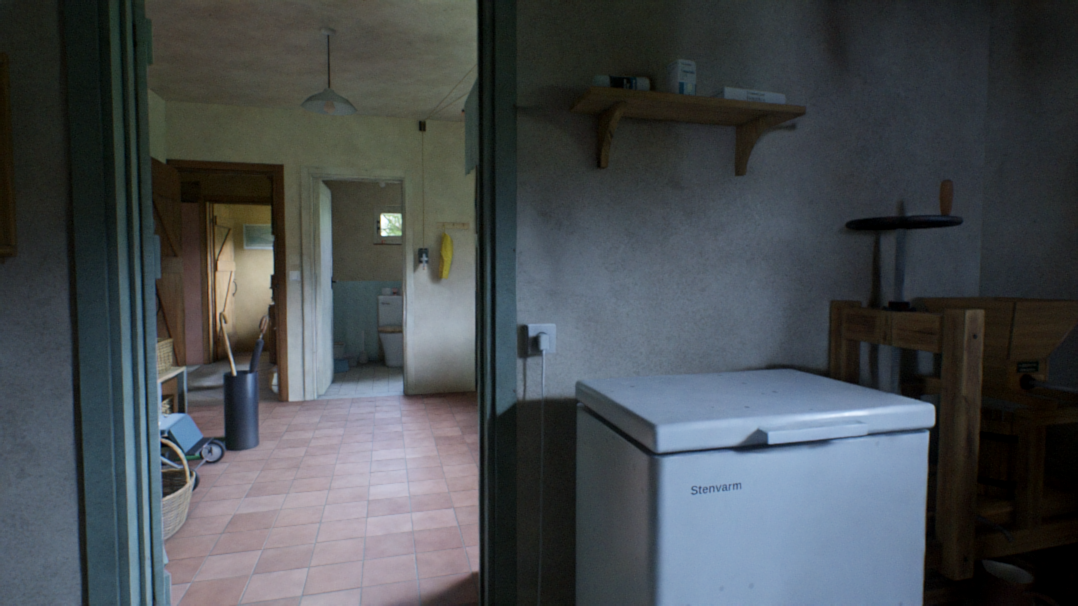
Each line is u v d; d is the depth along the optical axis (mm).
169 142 4574
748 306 1820
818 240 1879
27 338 1305
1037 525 1565
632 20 1664
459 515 2644
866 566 1242
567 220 1641
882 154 1932
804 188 1854
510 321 1596
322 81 4082
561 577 1692
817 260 1882
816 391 1396
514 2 1554
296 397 4931
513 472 1621
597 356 1688
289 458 3433
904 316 1591
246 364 6801
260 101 4574
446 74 3929
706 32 1730
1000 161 2003
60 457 1334
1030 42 1906
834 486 1207
